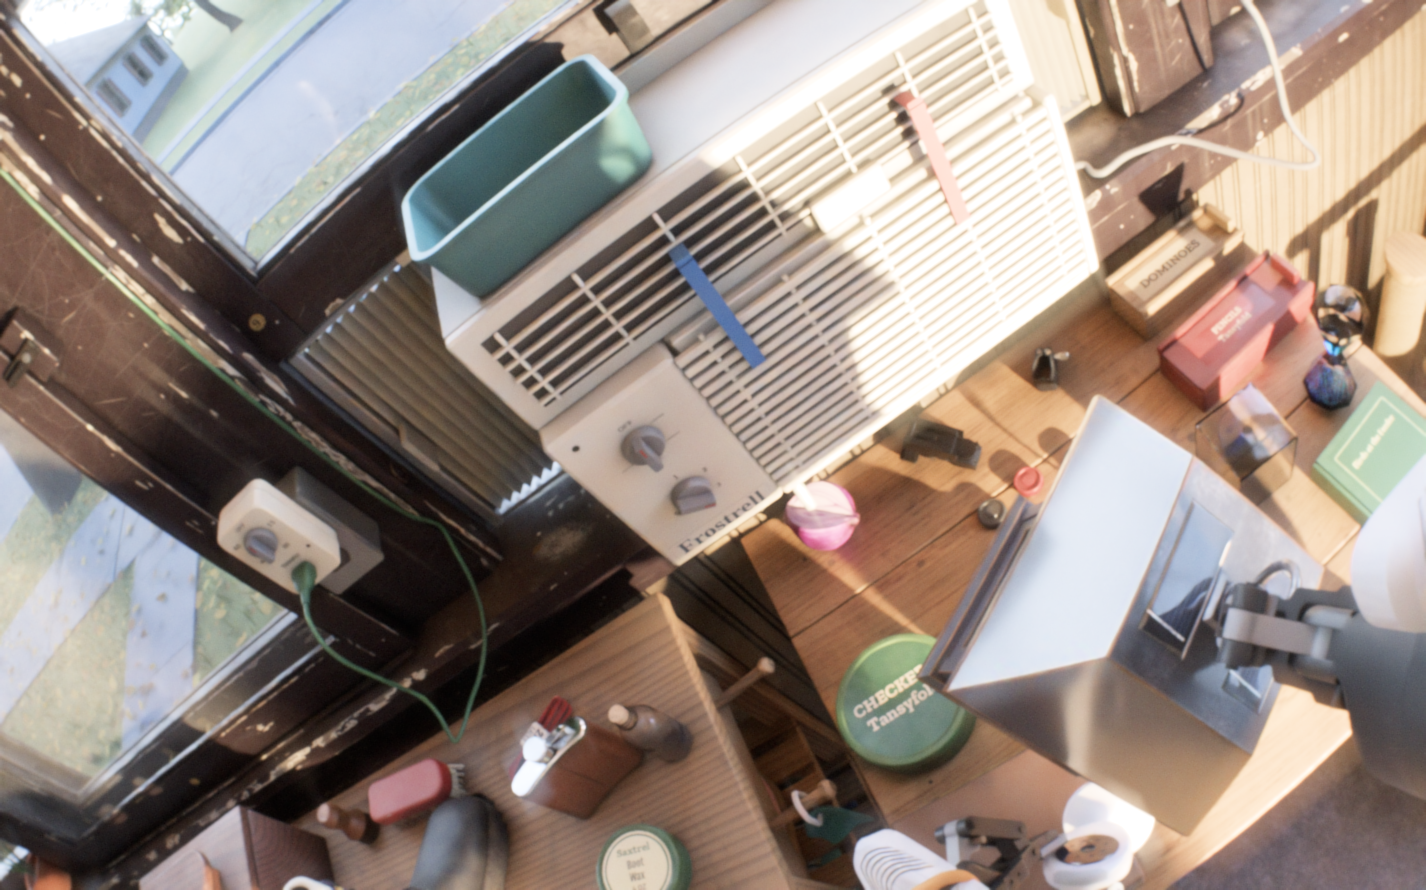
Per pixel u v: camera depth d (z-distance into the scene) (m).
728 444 0.699
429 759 0.841
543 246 0.569
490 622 0.857
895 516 0.915
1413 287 0.970
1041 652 0.345
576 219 0.566
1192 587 0.328
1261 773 0.585
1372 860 0.931
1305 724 0.584
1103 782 0.363
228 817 0.801
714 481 0.720
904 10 0.544
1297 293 0.758
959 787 0.655
